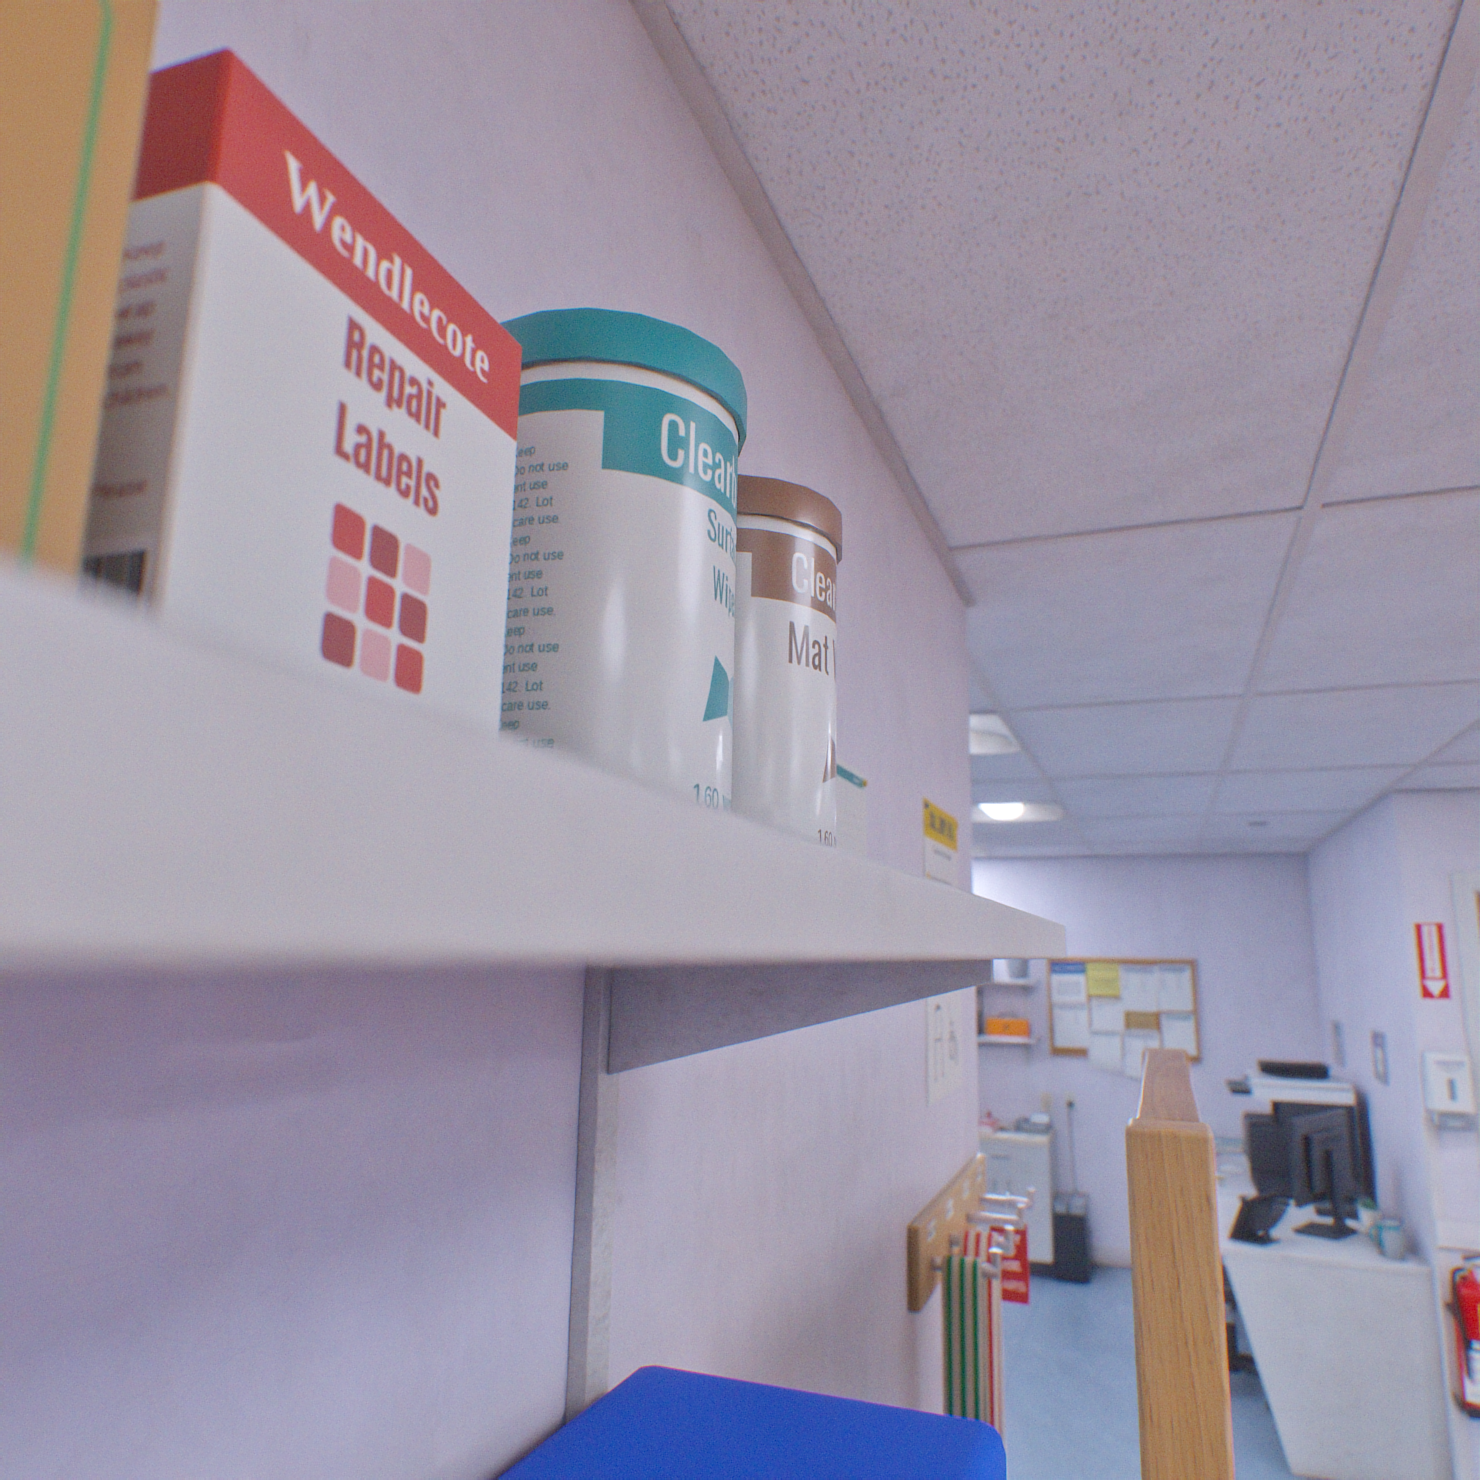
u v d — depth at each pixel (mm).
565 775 100
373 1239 445
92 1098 332
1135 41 778
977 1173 1731
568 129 653
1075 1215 6259
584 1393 574
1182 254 1012
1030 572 1859
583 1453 477
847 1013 569
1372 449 1391
